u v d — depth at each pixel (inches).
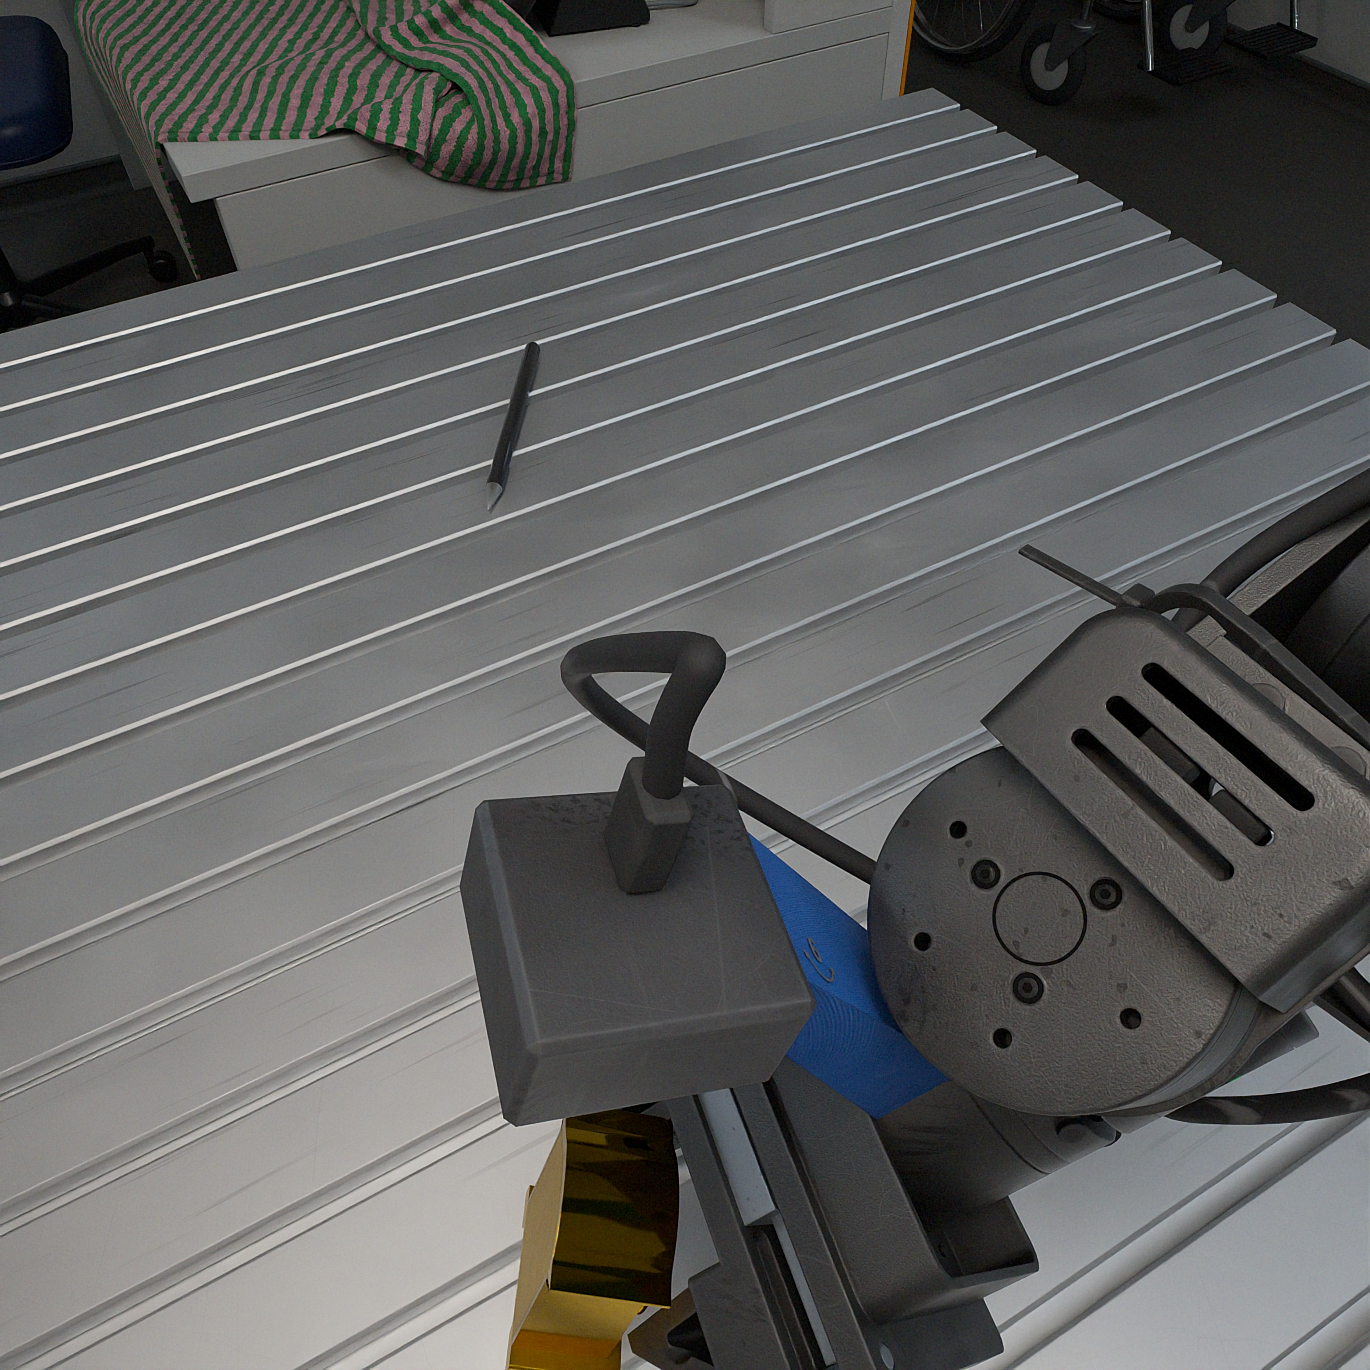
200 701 19.49
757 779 18.22
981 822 7.08
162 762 18.60
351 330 26.83
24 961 16.52
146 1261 13.71
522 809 6.53
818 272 28.25
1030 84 105.57
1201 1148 14.40
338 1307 13.35
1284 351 25.82
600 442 23.94
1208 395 24.80
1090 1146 8.92
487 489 22.52
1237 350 25.83
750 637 20.24
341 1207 14.52
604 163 43.48
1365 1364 12.84
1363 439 23.67
